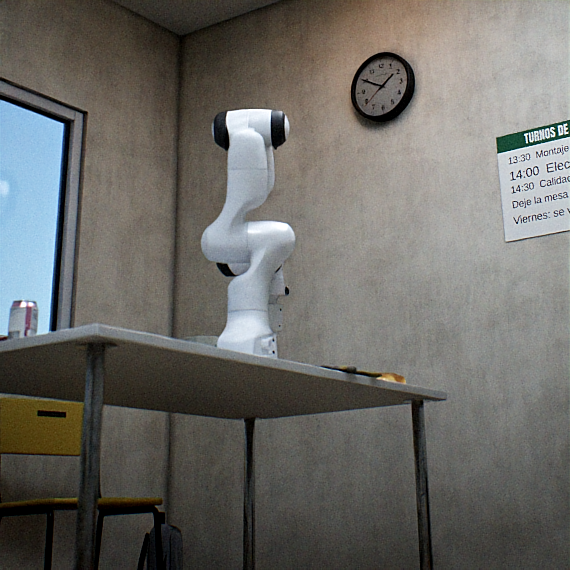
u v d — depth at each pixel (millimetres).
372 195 4495
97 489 2136
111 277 4664
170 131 5227
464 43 4459
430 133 4422
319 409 3451
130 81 5069
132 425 4562
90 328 2174
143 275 4833
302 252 4615
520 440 3811
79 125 4754
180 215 5095
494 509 3790
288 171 4795
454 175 4295
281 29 5082
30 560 3976
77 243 4563
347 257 4473
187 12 5235
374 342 4276
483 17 4444
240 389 2958
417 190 4375
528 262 3999
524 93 4225
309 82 4882
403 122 4516
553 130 4099
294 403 3286
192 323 4850
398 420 4111
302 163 4763
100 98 4871
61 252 4528
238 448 4499
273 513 4306
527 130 4163
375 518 4043
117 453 4455
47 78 4624
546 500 3694
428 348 4130
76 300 4464
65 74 4721
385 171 4494
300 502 4250
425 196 4344
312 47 4935
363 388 3007
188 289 4926
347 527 4099
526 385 3860
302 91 4890
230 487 4463
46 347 2266
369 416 4188
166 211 5065
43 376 2642
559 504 3665
